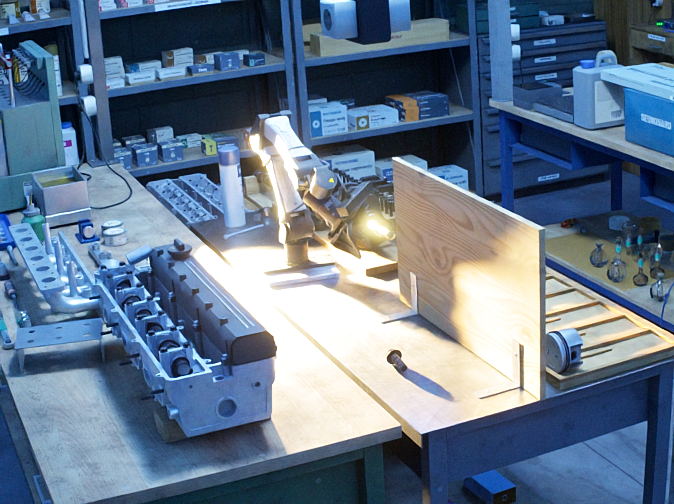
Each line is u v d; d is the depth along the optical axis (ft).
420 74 21.775
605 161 15.652
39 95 12.871
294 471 7.356
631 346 8.421
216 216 13.116
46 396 8.166
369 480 7.599
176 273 8.284
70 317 9.593
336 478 7.652
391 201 11.311
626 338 8.530
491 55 16.595
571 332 8.063
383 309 9.592
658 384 8.415
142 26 19.494
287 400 7.907
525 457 8.240
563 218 20.434
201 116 20.337
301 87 19.079
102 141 14.389
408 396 8.062
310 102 20.280
